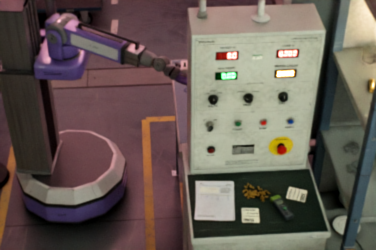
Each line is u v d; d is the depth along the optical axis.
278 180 2.823
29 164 3.765
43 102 3.589
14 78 3.406
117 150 4.005
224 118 2.682
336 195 3.237
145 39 5.340
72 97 4.758
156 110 4.648
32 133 3.623
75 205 3.713
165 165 4.224
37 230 3.811
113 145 4.023
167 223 3.854
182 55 5.168
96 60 5.113
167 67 3.185
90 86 4.858
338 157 2.843
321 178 3.202
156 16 5.611
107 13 5.646
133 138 4.422
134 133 4.460
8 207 3.946
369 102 2.472
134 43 3.214
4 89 3.453
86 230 3.812
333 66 2.773
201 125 2.696
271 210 2.692
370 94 2.509
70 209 3.721
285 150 2.763
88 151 3.941
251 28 2.475
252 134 2.743
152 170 4.189
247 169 2.864
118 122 4.547
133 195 4.023
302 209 2.697
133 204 3.967
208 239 2.581
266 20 2.505
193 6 5.739
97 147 3.968
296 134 2.760
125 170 3.971
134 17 5.597
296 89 2.618
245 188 2.787
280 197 2.714
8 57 3.358
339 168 2.792
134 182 4.108
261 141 2.770
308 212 2.684
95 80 4.913
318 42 2.492
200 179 2.826
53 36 3.288
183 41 5.319
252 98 2.605
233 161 2.827
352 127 2.995
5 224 3.844
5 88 3.449
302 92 2.629
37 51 3.465
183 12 5.662
